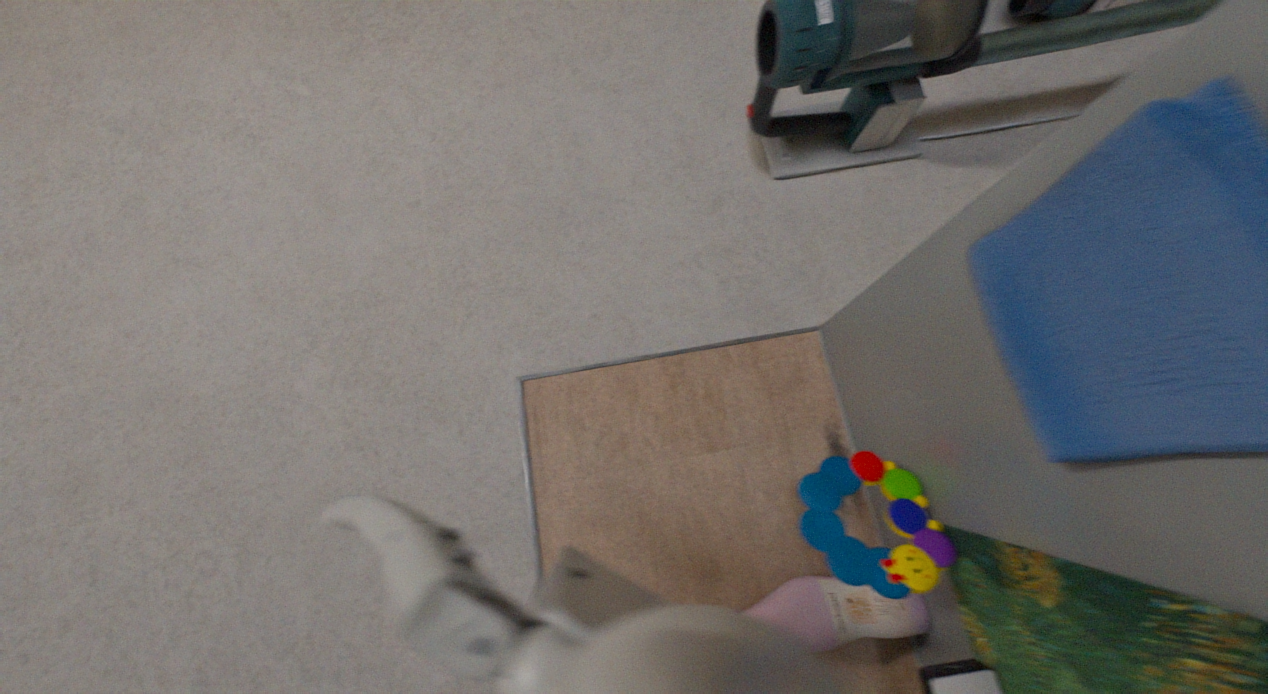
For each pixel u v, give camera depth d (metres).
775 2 0.559
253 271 0.731
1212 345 0.247
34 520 0.641
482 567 0.624
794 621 0.542
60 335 0.703
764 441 0.654
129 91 0.811
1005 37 0.660
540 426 0.658
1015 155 0.792
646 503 0.632
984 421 0.410
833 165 0.773
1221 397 0.246
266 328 0.708
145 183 0.768
